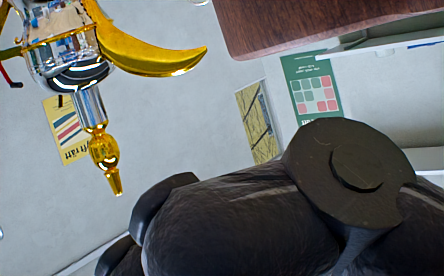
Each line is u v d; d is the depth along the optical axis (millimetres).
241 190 59
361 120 2912
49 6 570
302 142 64
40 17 573
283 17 184
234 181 61
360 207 60
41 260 3400
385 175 64
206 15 4551
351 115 2940
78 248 3601
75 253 3582
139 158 4002
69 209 3573
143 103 4053
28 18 581
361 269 62
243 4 194
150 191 60
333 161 63
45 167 3467
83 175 3665
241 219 56
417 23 2533
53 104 3526
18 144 3339
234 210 57
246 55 206
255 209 57
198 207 56
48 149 3489
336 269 65
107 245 3732
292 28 184
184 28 4372
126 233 3850
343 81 2898
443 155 2546
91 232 3681
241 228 56
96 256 3664
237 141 4731
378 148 67
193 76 4415
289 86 3116
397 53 2654
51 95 3522
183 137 4309
